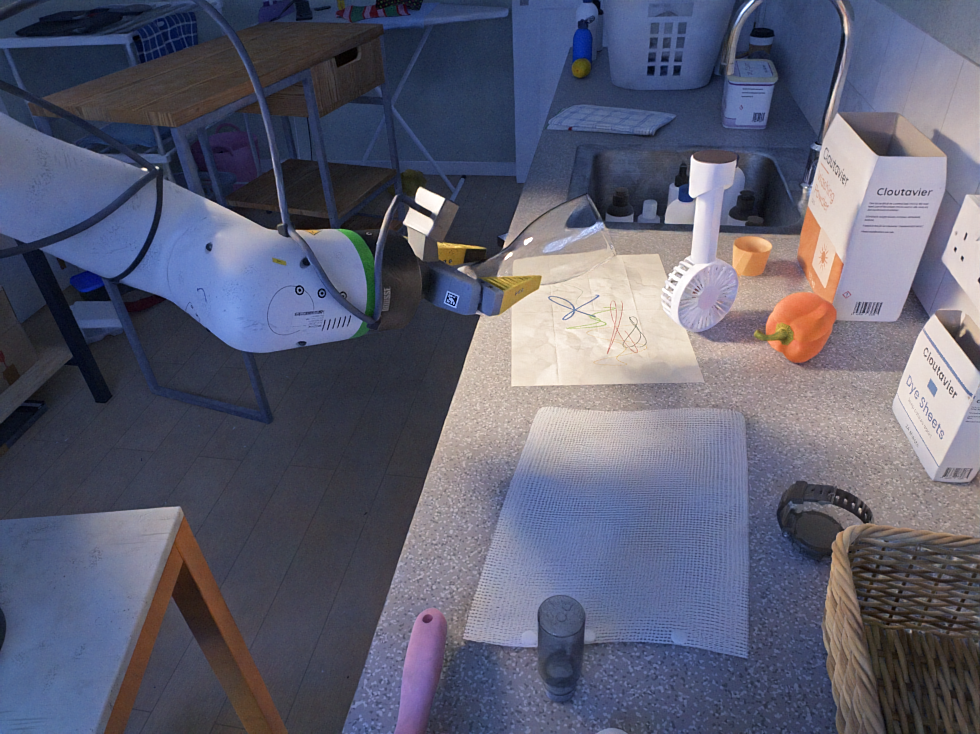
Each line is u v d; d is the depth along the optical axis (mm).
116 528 784
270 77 1903
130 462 2097
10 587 724
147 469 2068
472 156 3776
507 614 595
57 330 2737
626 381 852
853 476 708
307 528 1854
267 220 3483
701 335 924
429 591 624
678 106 1730
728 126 1576
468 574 636
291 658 1550
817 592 602
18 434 2210
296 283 561
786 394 818
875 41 1190
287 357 2503
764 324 937
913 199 823
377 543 1802
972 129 843
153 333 2681
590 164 1434
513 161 3753
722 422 777
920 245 856
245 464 2065
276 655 1558
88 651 659
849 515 668
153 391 2353
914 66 1024
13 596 714
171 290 607
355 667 1526
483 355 912
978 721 498
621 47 1798
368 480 1987
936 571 524
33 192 521
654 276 1054
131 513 801
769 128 1568
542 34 3229
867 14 1237
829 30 1465
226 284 537
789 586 608
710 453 746
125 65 3275
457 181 3766
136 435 2197
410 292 649
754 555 637
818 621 579
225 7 3520
